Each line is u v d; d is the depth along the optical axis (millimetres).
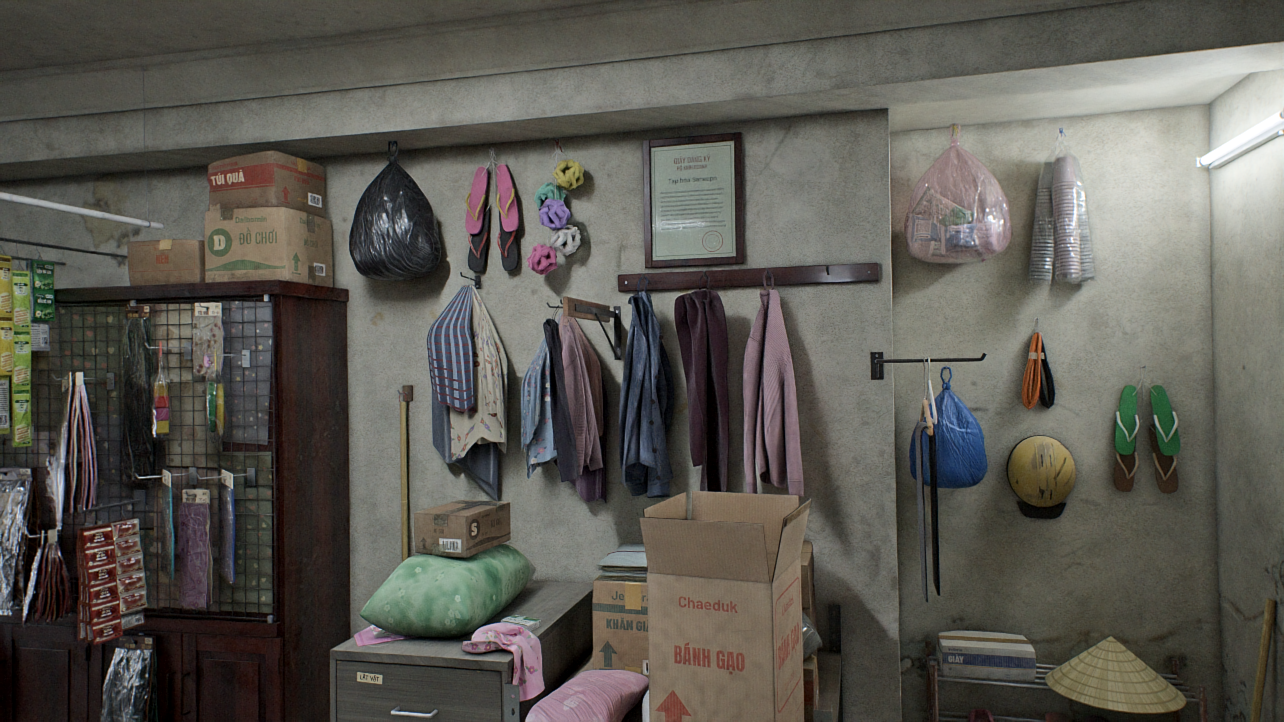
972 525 3242
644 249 2976
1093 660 2881
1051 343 3175
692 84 2696
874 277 2782
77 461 2912
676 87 2708
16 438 2968
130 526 2975
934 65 2518
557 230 2965
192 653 2976
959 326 3253
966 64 2496
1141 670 2827
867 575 2804
